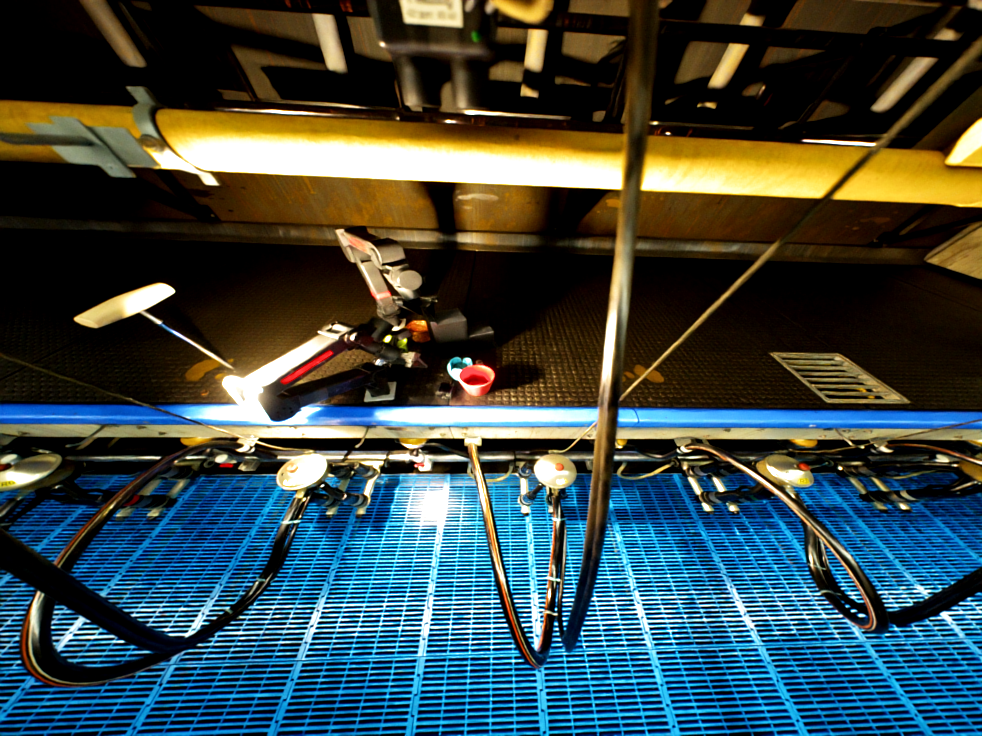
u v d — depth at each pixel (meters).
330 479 1.405
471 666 0.931
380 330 0.677
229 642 0.948
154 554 1.176
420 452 1.059
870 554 1.231
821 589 0.704
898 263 1.944
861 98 1.244
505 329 1.130
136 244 1.645
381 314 1.001
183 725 0.815
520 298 1.337
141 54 1.000
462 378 0.818
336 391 0.645
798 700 0.901
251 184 1.525
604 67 1.046
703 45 1.102
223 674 0.899
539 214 1.687
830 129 1.340
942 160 0.306
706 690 0.909
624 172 0.175
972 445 1.073
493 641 0.975
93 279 1.301
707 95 1.089
